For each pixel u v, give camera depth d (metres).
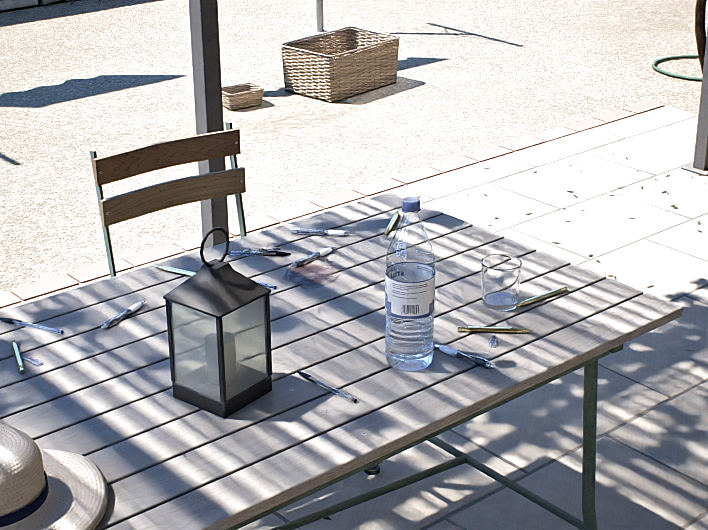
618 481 3.287
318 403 2.184
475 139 5.910
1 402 2.194
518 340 2.397
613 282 2.636
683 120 6.162
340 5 8.604
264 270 2.704
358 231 2.902
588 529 2.677
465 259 2.751
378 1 8.715
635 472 3.325
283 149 5.793
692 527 3.100
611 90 6.653
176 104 6.466
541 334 2.419
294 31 7.917
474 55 7.342
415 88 6.711
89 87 6.768
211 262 2.119
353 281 2.649
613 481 3.287
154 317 2.497
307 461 2.016
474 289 2.609
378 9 8.482
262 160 5.654
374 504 3.200
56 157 5.709
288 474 1.982
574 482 3.284
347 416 2.143
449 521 3.134
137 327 2.457
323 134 5.994
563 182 5.364
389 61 6.708
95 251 4.708
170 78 6.924
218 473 1.986
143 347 2.380
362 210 3.024
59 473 1.956
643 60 7.214
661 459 3.383
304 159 5.663
